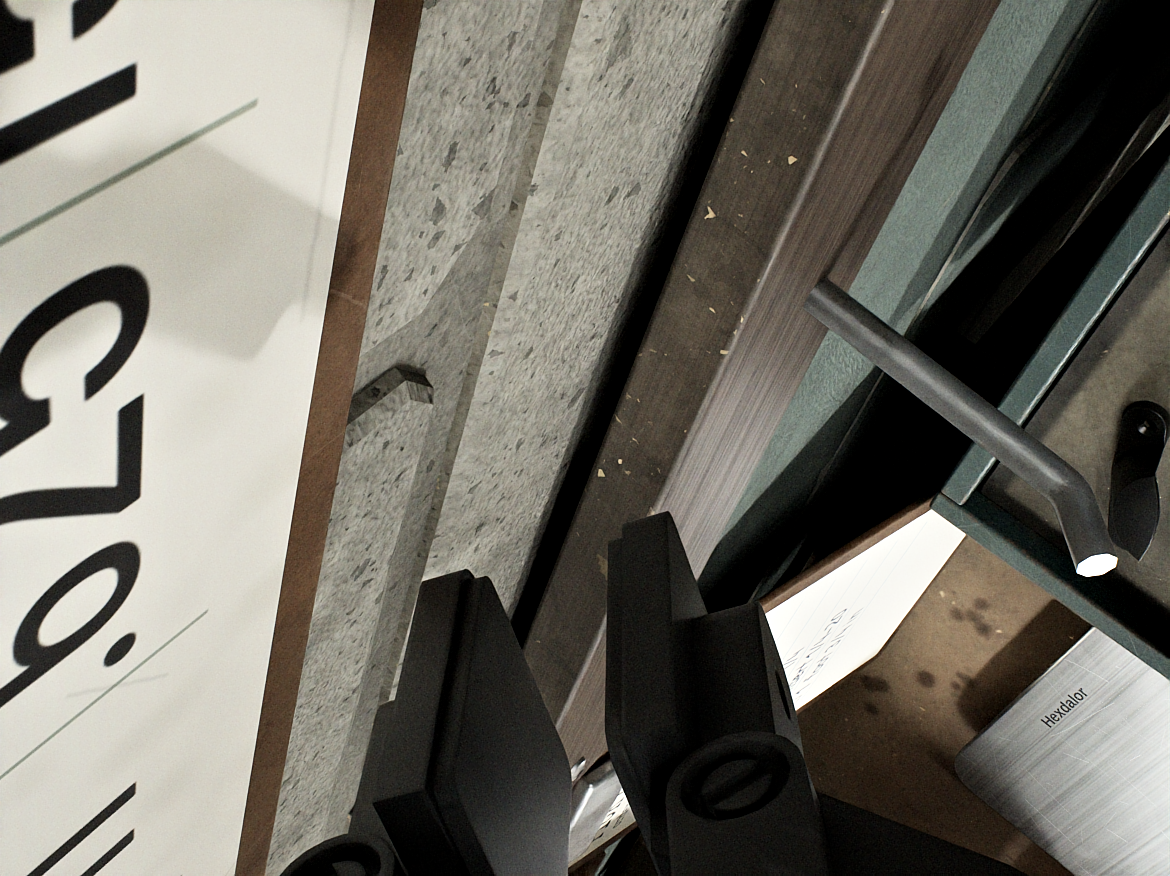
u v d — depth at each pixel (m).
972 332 0.993
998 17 0.446
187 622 0.198
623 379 0.352
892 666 0.931
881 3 0.236
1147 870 0.852
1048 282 0.887
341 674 0.312
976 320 0.965
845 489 0.947
